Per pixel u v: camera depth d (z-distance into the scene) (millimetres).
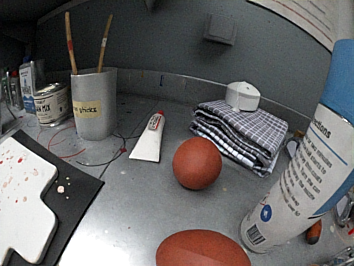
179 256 62
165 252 68
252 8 258
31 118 224
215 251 62
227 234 125
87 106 181
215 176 152
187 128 308
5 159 90
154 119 261
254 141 195
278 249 99
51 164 134
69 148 186
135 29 344
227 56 365
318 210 52
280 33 281
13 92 202
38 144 162
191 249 65
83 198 123
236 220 141
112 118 231
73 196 120
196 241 71
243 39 326
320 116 58
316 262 61
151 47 377
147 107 369
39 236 54
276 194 91
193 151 151
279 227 77
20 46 261
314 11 170
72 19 297
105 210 125
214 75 403
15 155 109
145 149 215
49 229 67
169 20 323
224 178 201
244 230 116
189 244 69
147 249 100
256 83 392
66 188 124
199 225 133
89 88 169
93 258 73
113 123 238
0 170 71
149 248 102
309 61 297
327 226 106
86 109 183
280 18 249
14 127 171
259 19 275
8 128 155
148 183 172
